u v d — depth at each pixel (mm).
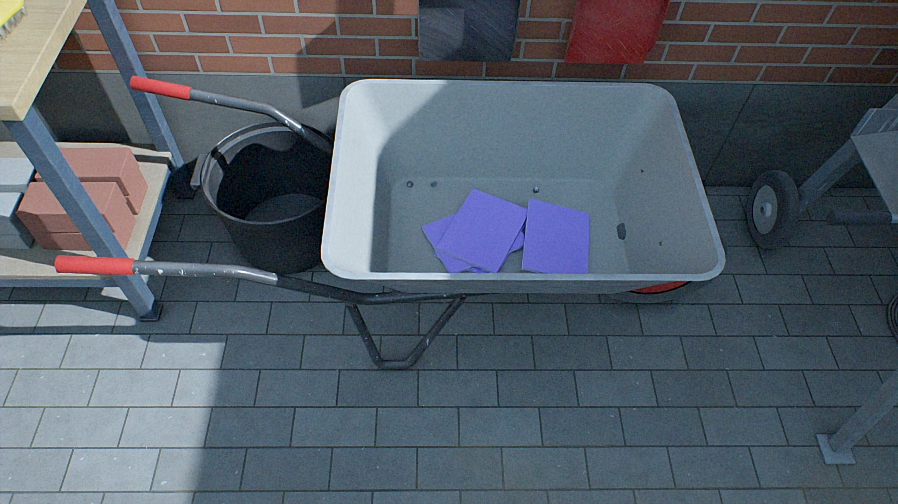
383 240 1648
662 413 1759
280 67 1816
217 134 2021
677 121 1621
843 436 1667
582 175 1821
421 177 1809
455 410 1745
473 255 1628
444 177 1811
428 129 1741
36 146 1301
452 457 1670
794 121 2011
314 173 2072
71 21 1338
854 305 1985
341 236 1431
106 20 1596
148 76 1835
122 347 1821
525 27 1722
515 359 1840
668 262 1520
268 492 1604
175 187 2101
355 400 1752
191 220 2092
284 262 1916
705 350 1877
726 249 1742
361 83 1669
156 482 1609
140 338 1839
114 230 1679
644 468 1670
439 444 1689
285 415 1721
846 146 1760
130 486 1601
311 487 1614
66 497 1581
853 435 1642
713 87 1897
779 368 1850
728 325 1928
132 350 1817
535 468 1661
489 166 1800
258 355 1820
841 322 1947
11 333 1835
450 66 1822
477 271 1622
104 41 1739
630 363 1844
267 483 1617
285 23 1701
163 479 1614
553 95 1702
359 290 1957
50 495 1583
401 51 1778
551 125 1744
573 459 1677
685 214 1507
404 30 1724
